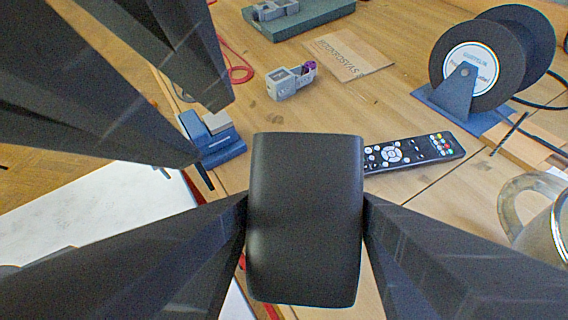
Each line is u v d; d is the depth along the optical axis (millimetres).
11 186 1537
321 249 75
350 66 533
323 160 77
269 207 77
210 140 370
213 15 734
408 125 431
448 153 364
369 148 378
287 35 615
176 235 55
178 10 58
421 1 688
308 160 77
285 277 75
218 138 388
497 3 581
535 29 345
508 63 333
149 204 417
